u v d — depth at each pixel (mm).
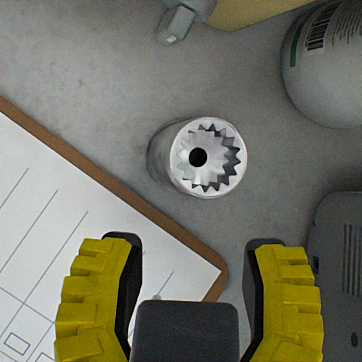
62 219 360
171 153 333
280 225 393
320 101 359
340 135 400
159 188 376
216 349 168
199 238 382
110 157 369
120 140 370
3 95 355
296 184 394
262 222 390
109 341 224
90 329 228
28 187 356
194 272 378
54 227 360
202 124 338
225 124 340
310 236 384
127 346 225
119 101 369
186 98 378
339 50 326
